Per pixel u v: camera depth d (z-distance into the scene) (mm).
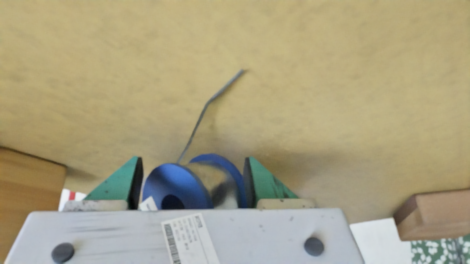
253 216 106
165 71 116
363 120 153
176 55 108
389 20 97
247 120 150
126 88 124
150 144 169
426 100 139
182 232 99
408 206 290
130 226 99
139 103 134
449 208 258
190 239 97
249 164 157
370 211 327
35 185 172
